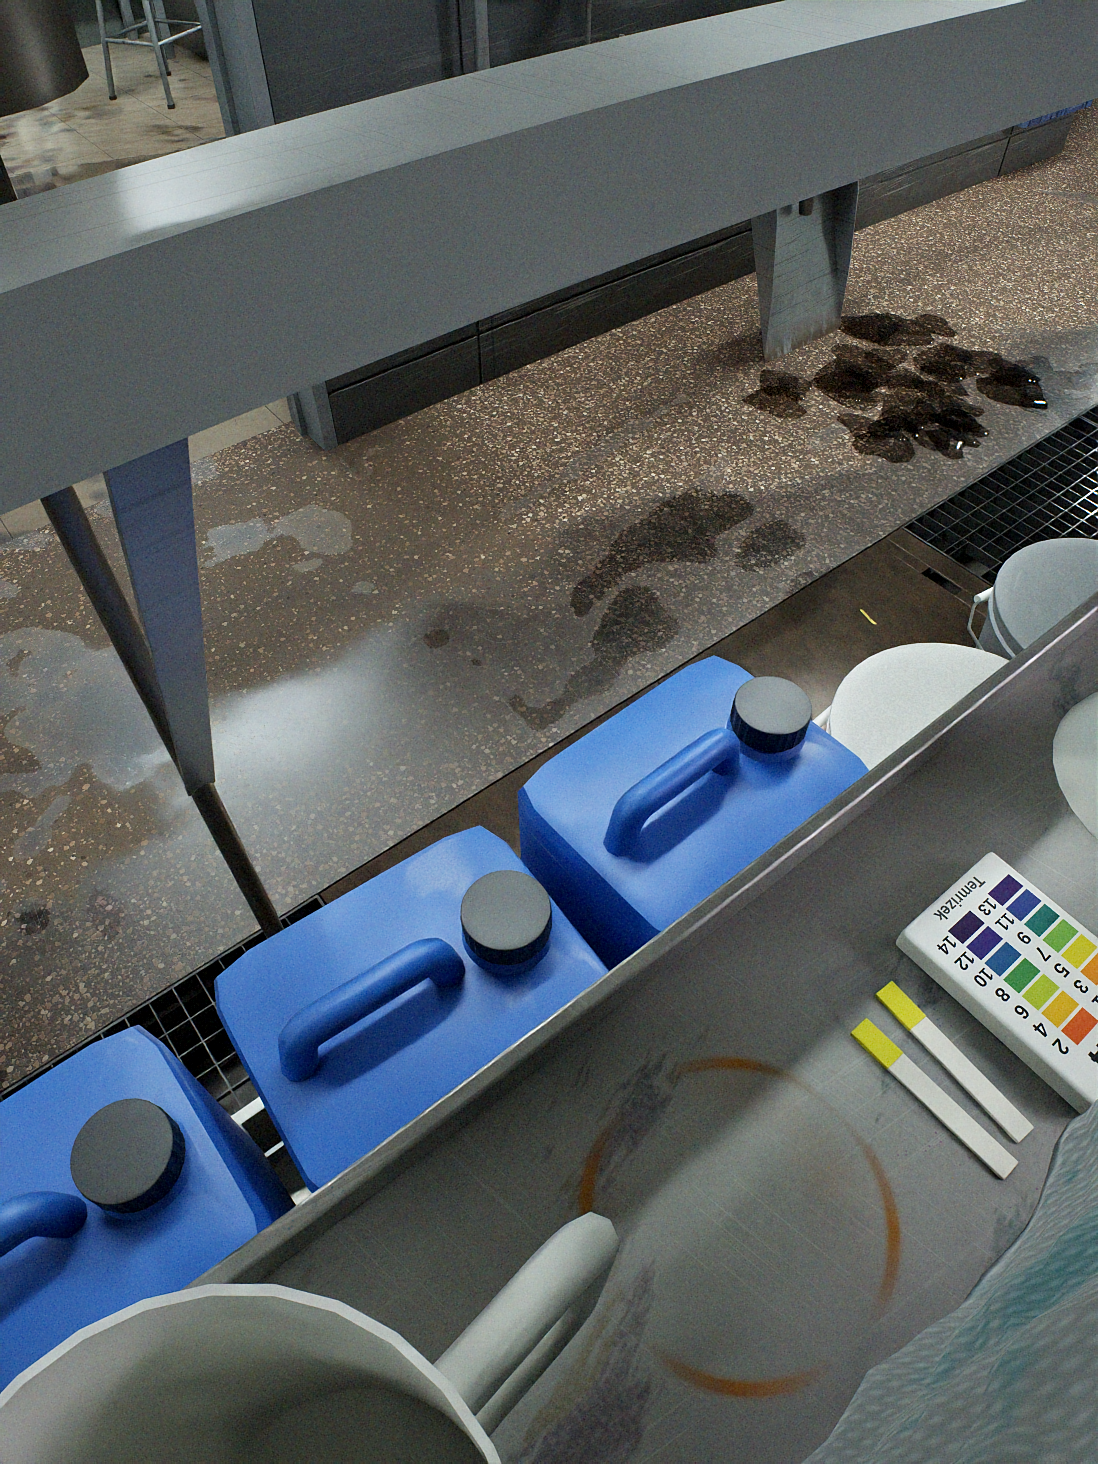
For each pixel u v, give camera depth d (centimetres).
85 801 140.9
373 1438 27.3
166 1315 17.5
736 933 38.0
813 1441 27.3
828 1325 29.3
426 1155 32.8
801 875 39.6
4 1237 47.8
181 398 20.1
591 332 221.0
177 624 41.3
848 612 164.3
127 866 133.8
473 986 61.1
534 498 184.6
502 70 23.8
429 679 155.4
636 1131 33.2
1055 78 32.6
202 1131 55.8
